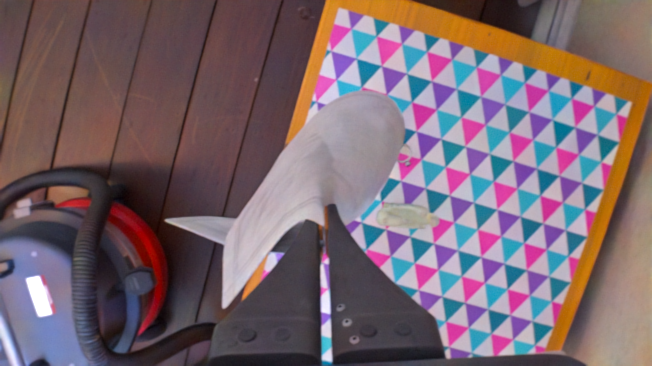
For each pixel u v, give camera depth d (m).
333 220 0.181
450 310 0.555
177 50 1.080
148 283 0.881
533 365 0.116
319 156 0.254
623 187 0.608
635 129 0.526
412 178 0.537
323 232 0.181
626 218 0.583
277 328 0.133
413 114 0.529
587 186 0.534
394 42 0.520
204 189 1.116
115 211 1.028
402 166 0.536
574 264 0.546
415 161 0.535
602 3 0.797
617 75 0.520
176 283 1.145
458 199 0.539
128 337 0.914
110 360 0.820
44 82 1.095
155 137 1.105
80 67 1.088
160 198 1.122
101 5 1.071
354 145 0.282
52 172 1.078
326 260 0.551
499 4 1.054
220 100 1.091
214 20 1.070
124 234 0.978
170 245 1.134
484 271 0.549
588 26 0.832
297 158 0.279
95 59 1.086
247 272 0.208
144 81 1.090
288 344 0.128
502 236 0.543
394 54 0.522
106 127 1.105
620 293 0.552
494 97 0.525
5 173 1.123
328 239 0.174
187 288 1.146
